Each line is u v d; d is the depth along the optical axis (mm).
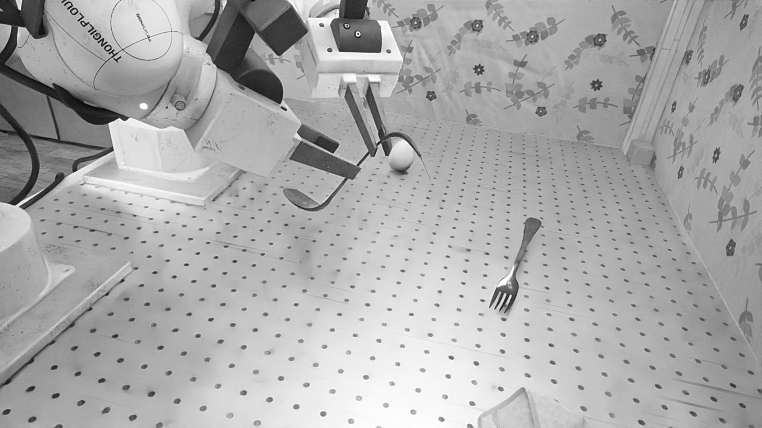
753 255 573
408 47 1047
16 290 482
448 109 1090
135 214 693
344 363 489
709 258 672
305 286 585
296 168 853
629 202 832
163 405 434
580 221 765
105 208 701
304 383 466
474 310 570
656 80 929
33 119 2782
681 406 473
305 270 612
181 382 456
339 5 604
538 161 953
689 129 815
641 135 991
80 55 299
